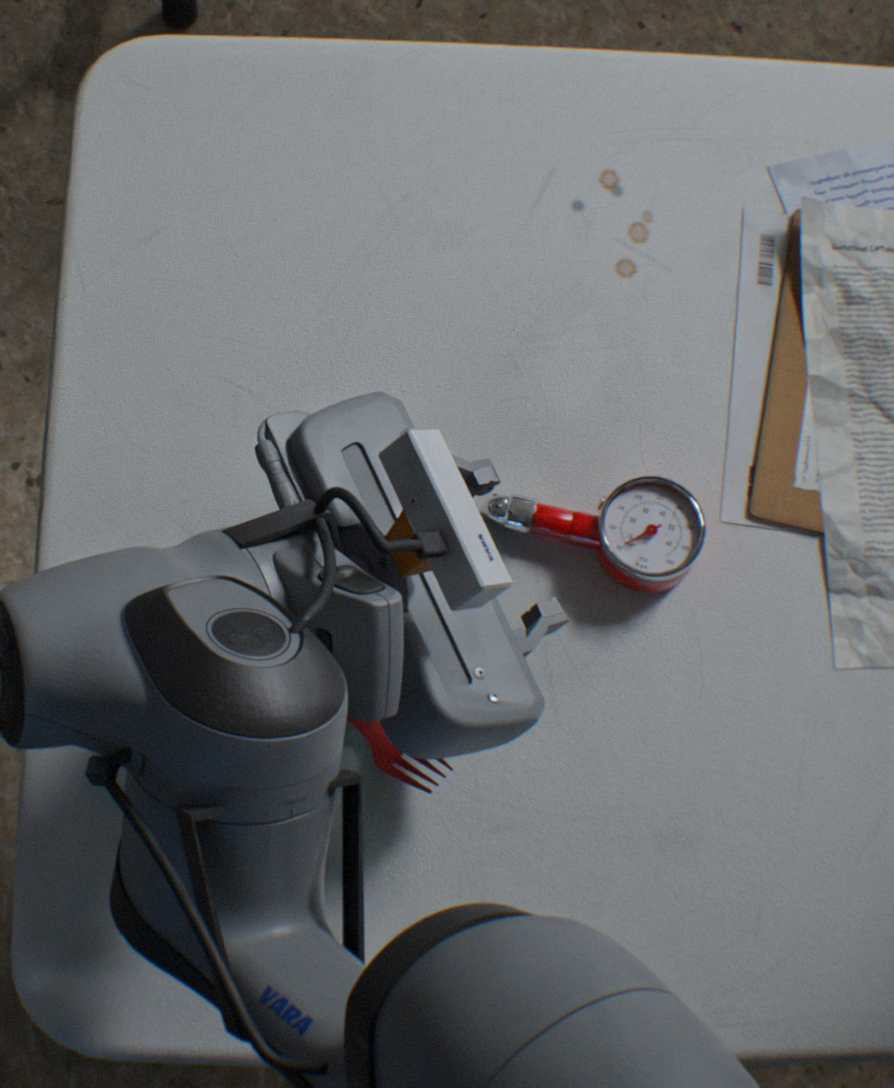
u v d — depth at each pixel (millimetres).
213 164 1189
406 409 1129
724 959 1011
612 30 1956
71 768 1049
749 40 1955
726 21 1963
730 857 1032
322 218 1175
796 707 1064
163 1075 1570
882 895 1023
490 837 1036
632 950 1013
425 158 1192
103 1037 994
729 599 1088
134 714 821
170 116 1201
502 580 926
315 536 942
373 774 1049
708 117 1206
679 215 1179
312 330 1148
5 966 1603
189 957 843
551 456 1119
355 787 850
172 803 820
